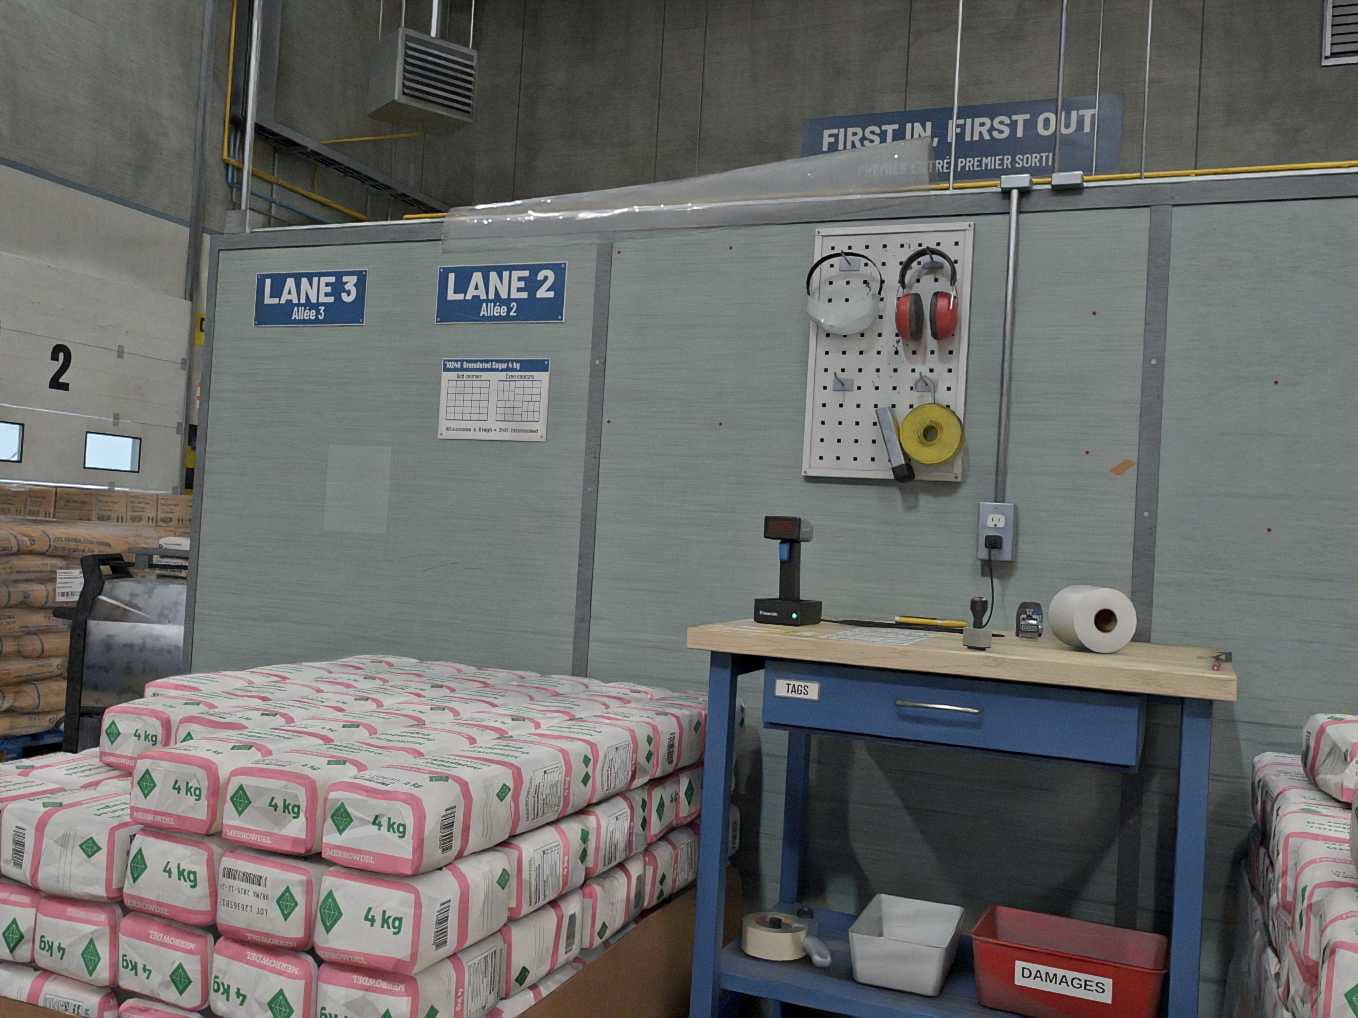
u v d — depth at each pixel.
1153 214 2.380
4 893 1.737
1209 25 11.984
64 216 9.750
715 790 2.079
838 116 13.415
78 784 1.913
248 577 3.216
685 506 2.740
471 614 2.945
